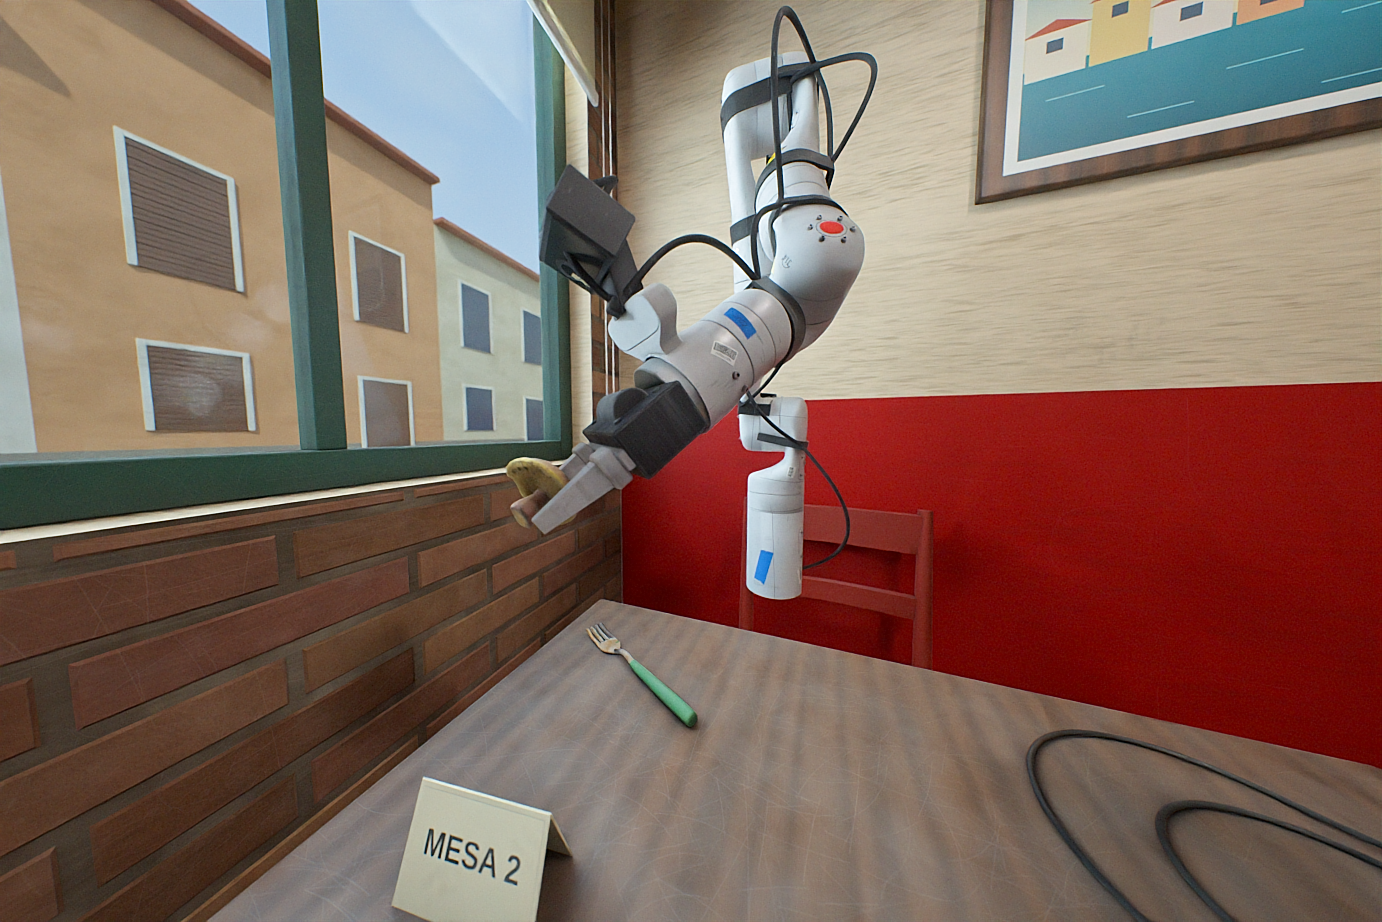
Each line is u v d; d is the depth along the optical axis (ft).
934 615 2.519
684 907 0.647
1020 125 2.114
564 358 2.849
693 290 3.012
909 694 1.167
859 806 0.820
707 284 2.964
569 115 2.791
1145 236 2.013
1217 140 1.838
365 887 0.676
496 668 2.041
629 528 3.403
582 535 2.811
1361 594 1.816
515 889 0.616
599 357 2.985
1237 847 0.738
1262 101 1.774
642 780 0.882
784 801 0.831
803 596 2.601
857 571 2.686
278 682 1.174
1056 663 2.286
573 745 0.981
